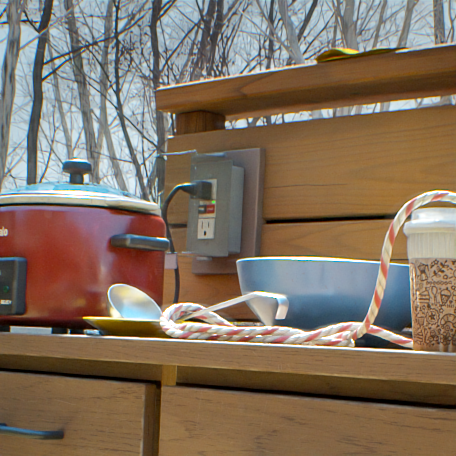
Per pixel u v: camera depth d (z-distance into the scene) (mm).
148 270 1482
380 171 1599
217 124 1880
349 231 1634
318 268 1339
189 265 1845
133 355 1245
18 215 1428
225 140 1795
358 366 1046
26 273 1424
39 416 1377
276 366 1111
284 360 1104
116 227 1439
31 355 1367
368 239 1612
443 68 1505
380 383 1076
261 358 1123
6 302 1423
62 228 1418
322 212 1668
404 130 1572
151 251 1474
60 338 1328
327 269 1338
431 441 1012
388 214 1594
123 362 1311
